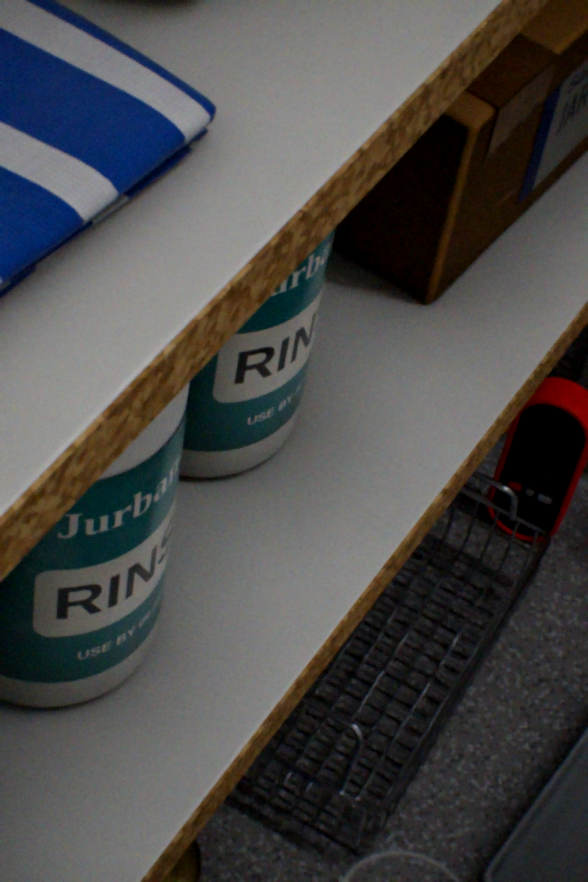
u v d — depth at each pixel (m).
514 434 1.104
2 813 0.581
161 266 0.383
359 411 0.701
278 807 1.026
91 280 0.378
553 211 0.782
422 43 0.438
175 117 0.396
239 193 0.399
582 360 1.263
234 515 0.663
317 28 0.437
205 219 0.393
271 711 0.616
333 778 1.042
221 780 0.598
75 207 0.375
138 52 0.409
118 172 0.383
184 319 0.375
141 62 0.405
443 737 1.067
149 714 0.609
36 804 0.584
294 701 0.634
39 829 0.579
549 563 1.153
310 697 0.966
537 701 1.090
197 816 0.592
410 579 1.121
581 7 0.720
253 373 0.630
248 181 0.402
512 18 0.463
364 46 0.435
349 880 1.005
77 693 0.599
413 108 0.429
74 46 0.406
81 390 0.360
